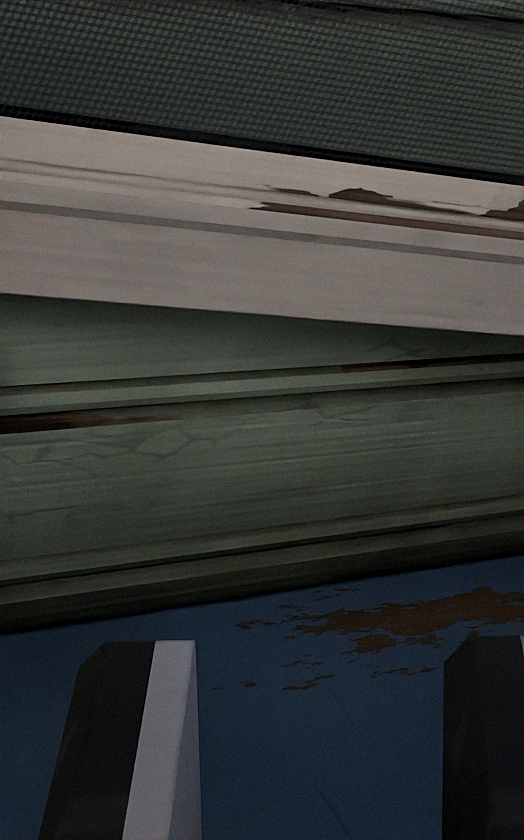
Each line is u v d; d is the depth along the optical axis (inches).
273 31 17.63
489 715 6.83
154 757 6.58
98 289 18.03
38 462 21.40
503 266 20.06
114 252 17.86
